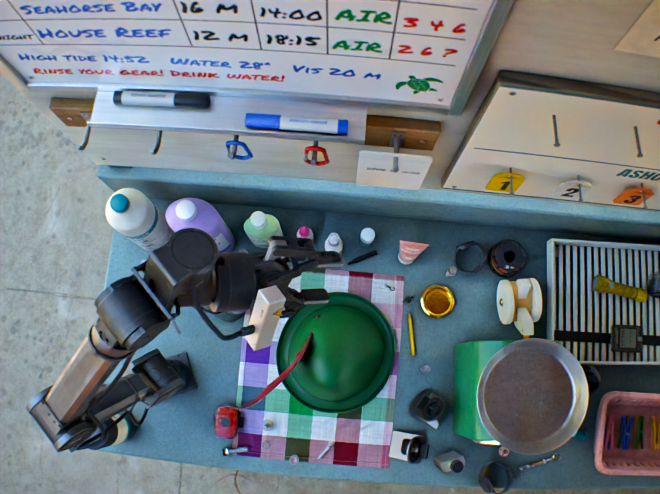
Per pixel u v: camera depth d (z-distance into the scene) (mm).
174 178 1175
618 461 1172
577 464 1197
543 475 1193
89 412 829
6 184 2192
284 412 1218
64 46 653
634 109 675
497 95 688
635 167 853
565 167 888
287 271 782
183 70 704
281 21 587
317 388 1125
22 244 2142
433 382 1234
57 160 2212
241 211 1307
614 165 856
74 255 2135
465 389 1140
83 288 2110
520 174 940
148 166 1119
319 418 1216
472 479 1192
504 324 1260
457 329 1257
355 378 1139
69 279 2117
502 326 1259
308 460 1198
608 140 772
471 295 1272
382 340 1240
